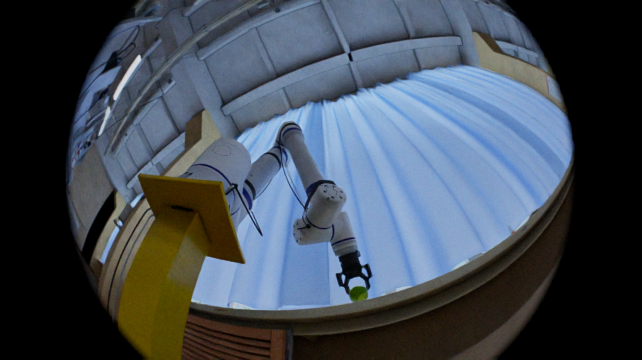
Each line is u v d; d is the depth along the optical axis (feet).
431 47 10.452
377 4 9.024
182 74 9.104
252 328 1.651
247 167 1.886
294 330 1.691
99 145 11.062
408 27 9.522
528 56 6.917
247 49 10.904
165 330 0.469
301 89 12.689
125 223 4.248
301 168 2.590
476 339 1.071
